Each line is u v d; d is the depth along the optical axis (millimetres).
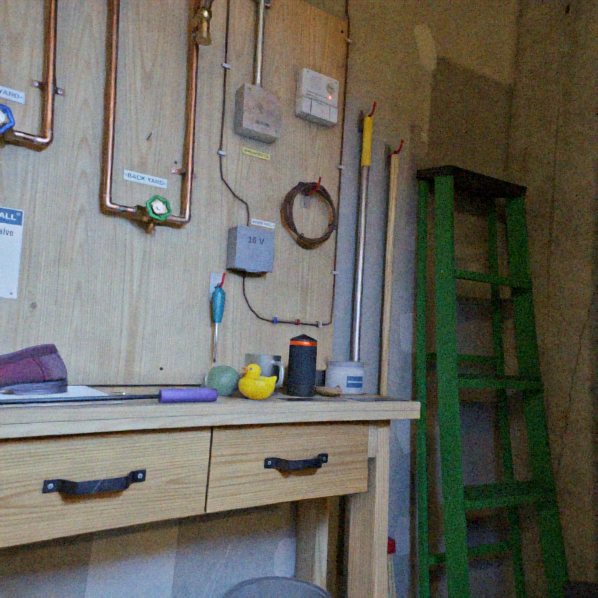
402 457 1628
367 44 1604
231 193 1329
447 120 1779
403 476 1627
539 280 1791
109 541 1171
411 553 1630
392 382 1618
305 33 1465
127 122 1202
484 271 1859
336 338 1511
